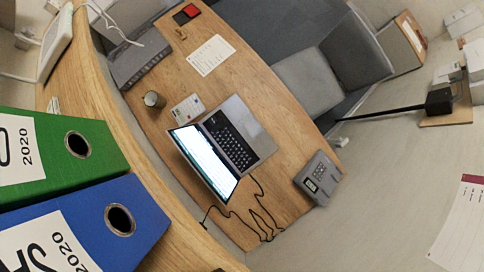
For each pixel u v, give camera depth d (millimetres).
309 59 999
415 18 688
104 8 459
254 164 685
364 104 1288
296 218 691
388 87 1092
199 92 712
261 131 690
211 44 721
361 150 794
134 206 128
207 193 696
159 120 708
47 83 169
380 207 400
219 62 717
